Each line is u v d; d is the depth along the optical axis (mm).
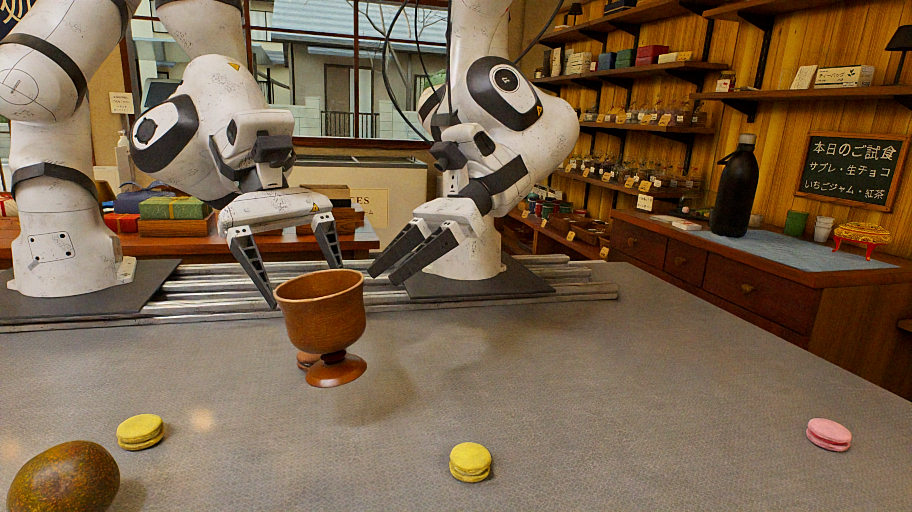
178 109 600
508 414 634
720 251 1614
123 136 3510
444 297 937
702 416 651
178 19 678
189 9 669
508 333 871
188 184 652
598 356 803
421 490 499
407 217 3785
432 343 819
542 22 3924
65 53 753
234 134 553
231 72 623
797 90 1669
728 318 990
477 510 477
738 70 2135
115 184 3124
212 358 736
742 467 556
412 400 654
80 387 646
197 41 701
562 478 525
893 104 1575
